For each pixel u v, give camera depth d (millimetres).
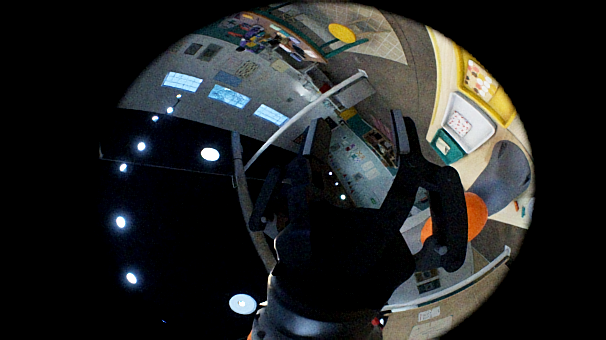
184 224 1613
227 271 1664
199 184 2341
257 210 88
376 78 1486
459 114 243
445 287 1367
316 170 88
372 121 4668
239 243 2297
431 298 632
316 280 56
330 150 6725
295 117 2323
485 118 108
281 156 5996
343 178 6177
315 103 2115
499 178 105
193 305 587
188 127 2646
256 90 3108
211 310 744
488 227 738
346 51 1099
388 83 1373
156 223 1112
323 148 91
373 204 5226
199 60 976
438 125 468
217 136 3555
